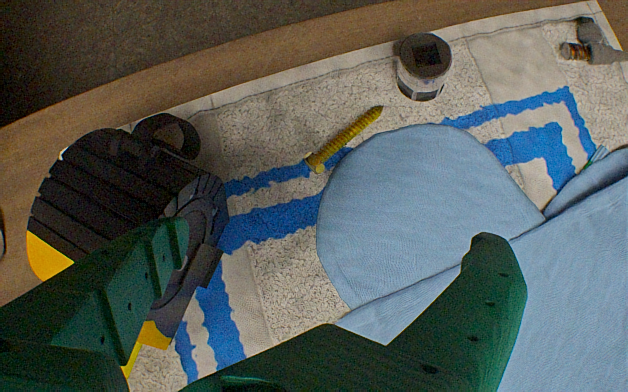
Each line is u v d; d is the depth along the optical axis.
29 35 1.332
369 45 0.231
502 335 0.064
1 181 0.241
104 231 0.146
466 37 0.223
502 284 0.076
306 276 0.211
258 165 0.222
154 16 1.281
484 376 0.056
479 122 0.215
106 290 0.076
